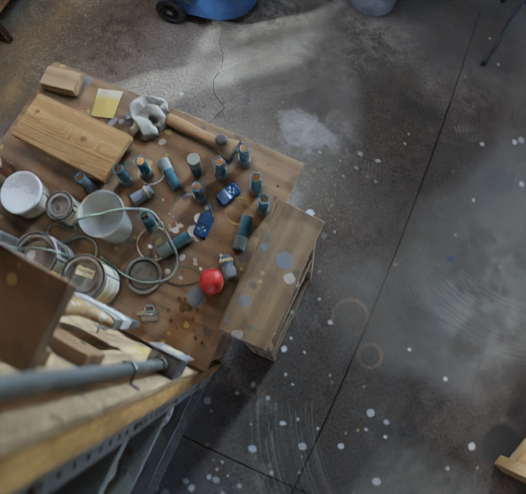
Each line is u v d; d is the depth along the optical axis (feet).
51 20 7.425
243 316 3.304
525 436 5.896
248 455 5.822
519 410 5.984
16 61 7.215
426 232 6.595
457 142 6.960
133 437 3.060
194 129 3.783
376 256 6.497
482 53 7.395
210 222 3.637
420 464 5.808
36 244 3.225
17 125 3.665
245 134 6.917
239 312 3.304
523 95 7.213
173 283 3.559
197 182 3.460
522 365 6.139
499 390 6.054
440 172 6.829
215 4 6.732
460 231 6.608
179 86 7.107
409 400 6.019
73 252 3.598
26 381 0.868
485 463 5.808
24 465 0.840
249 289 3.344
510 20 6.530
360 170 6.808
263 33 7.379
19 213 3.449
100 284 3.143
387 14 7.539
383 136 6.953
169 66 7.197
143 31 7.366
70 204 3.448
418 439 5.891
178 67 7.194
